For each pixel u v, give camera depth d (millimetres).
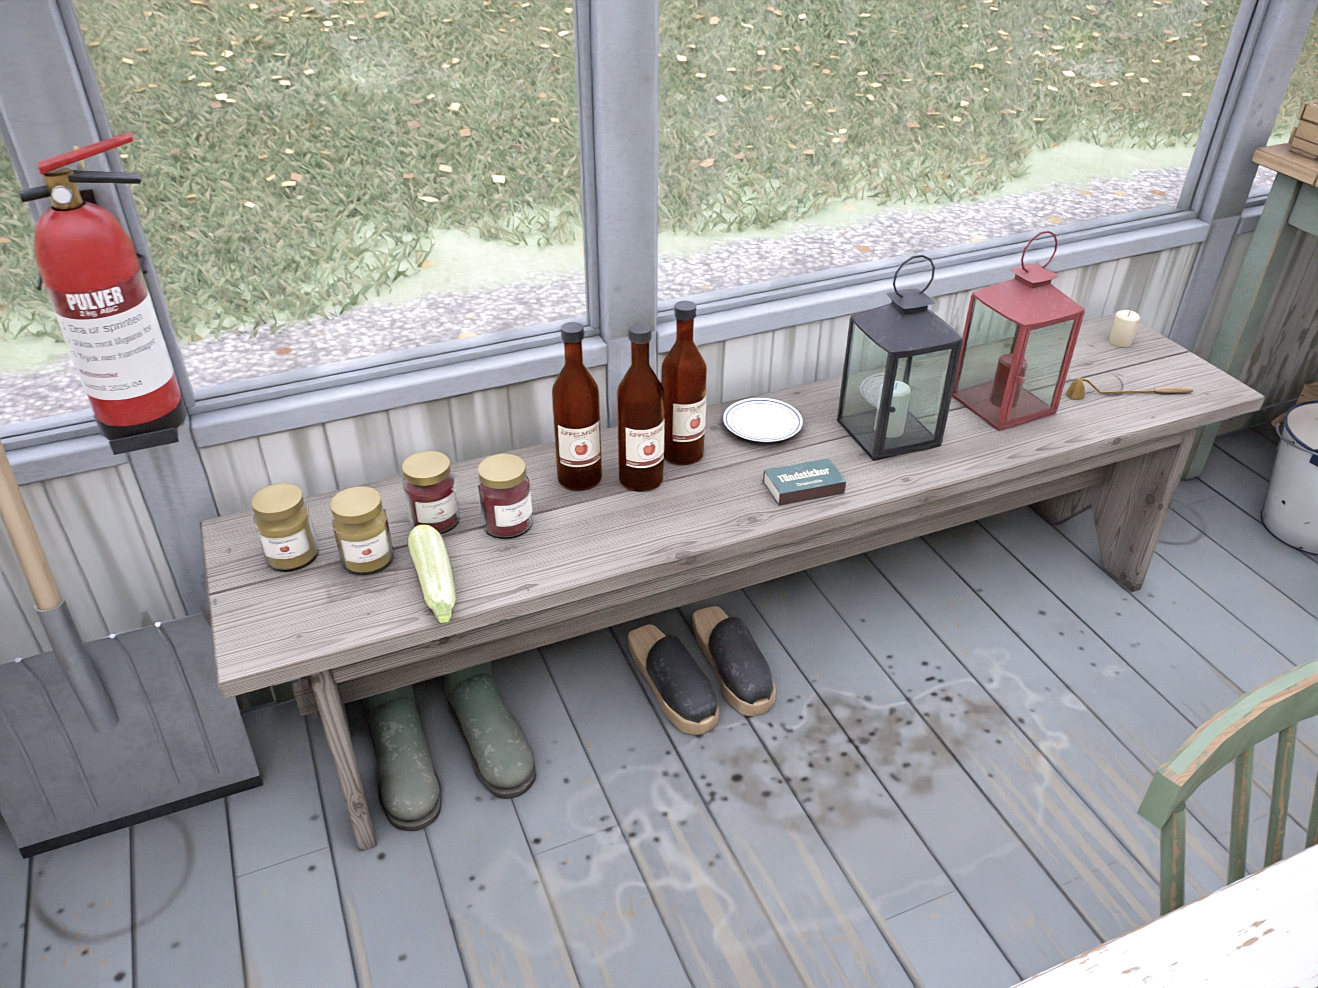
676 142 4114
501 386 1686
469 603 1432
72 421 1495
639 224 1615
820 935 1523
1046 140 4232
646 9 1432
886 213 3700
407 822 1655
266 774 1748
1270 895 810
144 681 1568
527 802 1706
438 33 4899
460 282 3241
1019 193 3859
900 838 1654
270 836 1652
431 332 2981
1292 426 2249
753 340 1837
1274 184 2039
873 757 1782
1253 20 1923
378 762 1701
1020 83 4734
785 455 1719
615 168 1546
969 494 1747
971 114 4427
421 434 1678
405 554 1514
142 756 1628
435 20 5060
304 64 4592
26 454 1453
